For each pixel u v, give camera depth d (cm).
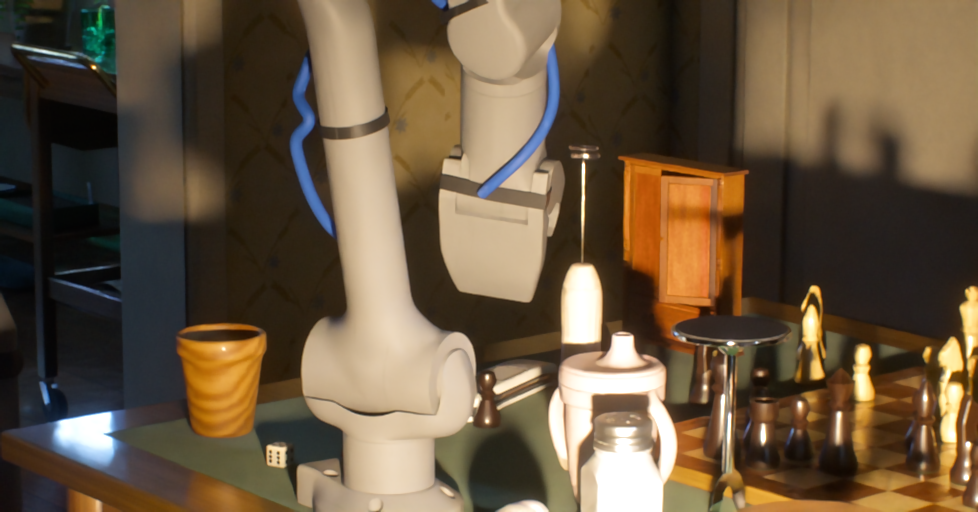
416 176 465.4
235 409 206.4
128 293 453.0
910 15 451.7
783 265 483.9
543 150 201.4
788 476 191.8
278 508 188.4
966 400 188.9
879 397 214.8
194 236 436.4
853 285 470.1
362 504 183.4
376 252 179.5
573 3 482.0
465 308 477.2
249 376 206.4
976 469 183.7
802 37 473.5
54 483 460.8
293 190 449.1
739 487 181.5
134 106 444.0
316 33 173.8
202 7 429.8
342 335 183.5
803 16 472.7
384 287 180.6
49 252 495.1
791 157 479.4
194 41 430.2
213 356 204.4
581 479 177.8
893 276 462.2
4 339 286.7
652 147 500.1
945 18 445.6
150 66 438.5
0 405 287.6
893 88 456.8
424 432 181.9
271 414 214.2
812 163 474.4
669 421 184.4
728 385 178.2
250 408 207.6
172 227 439.2
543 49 197.5
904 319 461.4
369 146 176.6
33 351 559.0
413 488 184.4
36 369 543.2
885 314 464.8
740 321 179.7
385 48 456.6
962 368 207.2
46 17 597.5
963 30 442.8
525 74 195.4
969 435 189.2
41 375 499.6
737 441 196.8
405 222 465.4
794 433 196.3
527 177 200.3
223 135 436.2
